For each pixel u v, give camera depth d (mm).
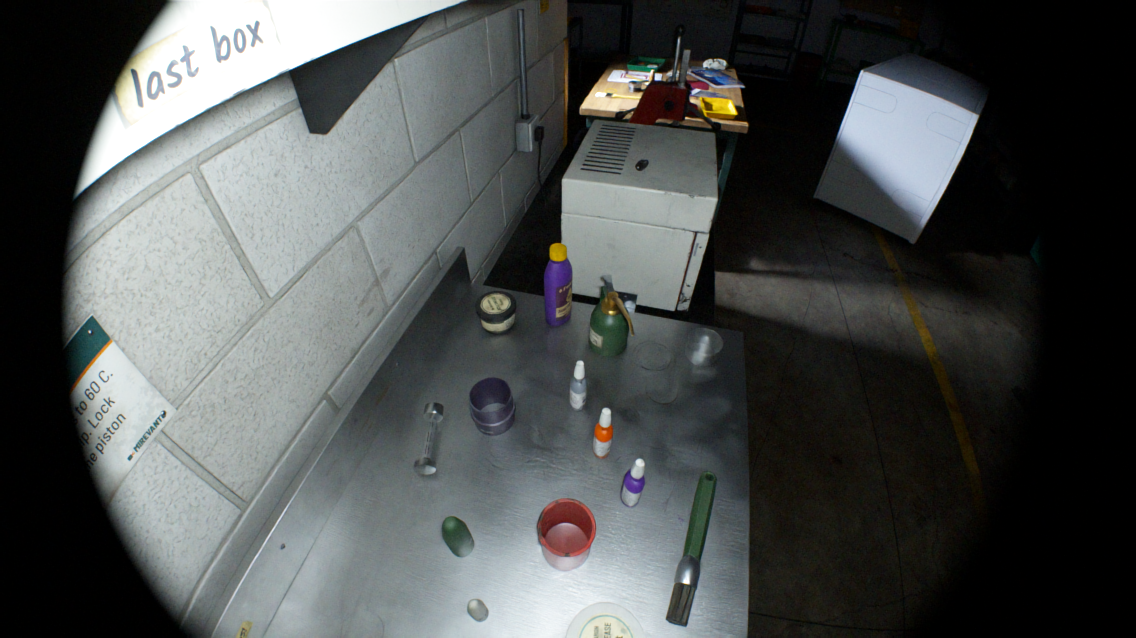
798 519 1454
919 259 2562
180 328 412
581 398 757
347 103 492
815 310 2227
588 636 483
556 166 1680
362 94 621
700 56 5432
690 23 5194
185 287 411
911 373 1909
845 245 2659
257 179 475
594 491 680
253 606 493
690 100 2086
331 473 637
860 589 1264
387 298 798
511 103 1216
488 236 1234
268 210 501
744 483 684
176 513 423
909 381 1875
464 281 1007
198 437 449
